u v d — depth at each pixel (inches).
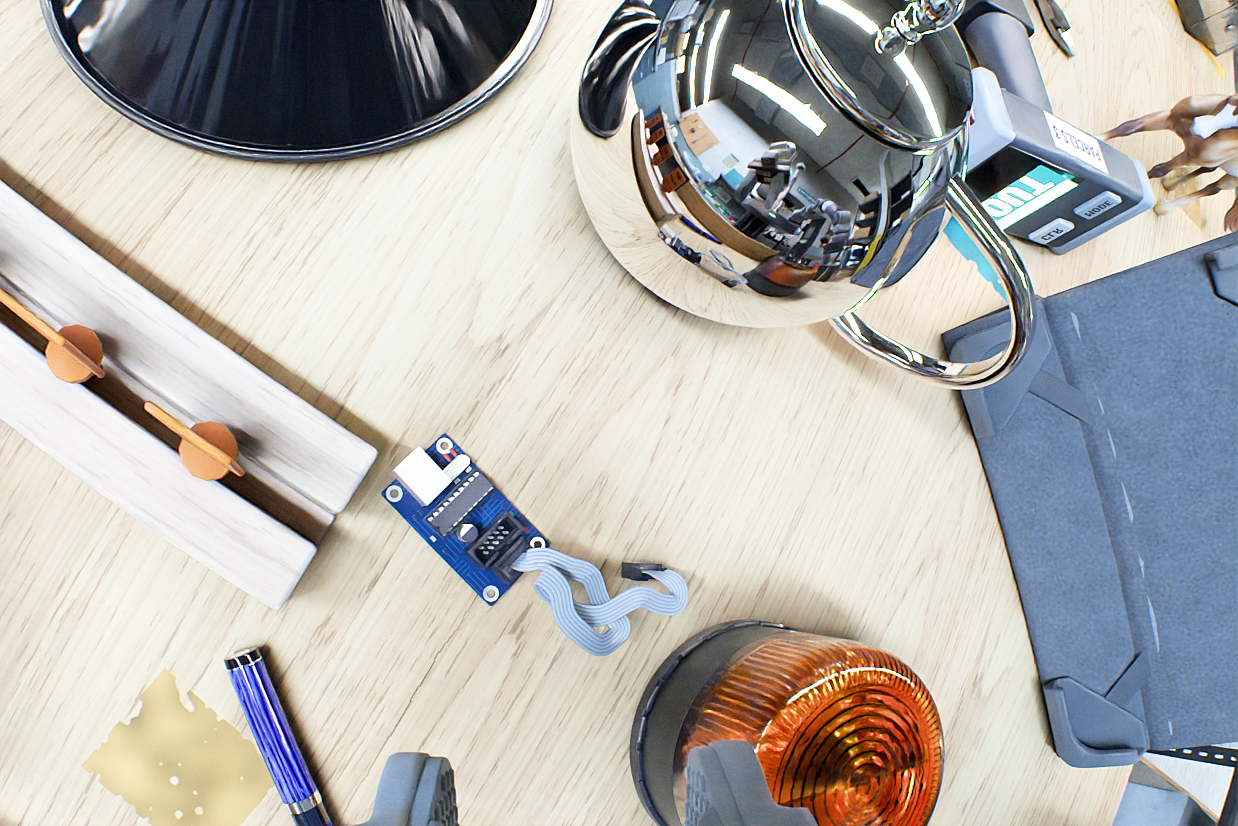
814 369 13.49
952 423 14.67
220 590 9.44
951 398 14.75
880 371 14.09
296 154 10.24
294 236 10.44
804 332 13.52
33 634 8.38
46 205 9.10
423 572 10.50
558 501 11.39
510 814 10.43
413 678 10.23
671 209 8.65
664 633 11.72
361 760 9.79
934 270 15.08
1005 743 14.27
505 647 10.78
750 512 12.59
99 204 9.40
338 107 10.27
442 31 10.57
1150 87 21.07
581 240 12.12
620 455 11.86
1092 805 15.28
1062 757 14.03
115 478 8.11
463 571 10.65
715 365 12.72
